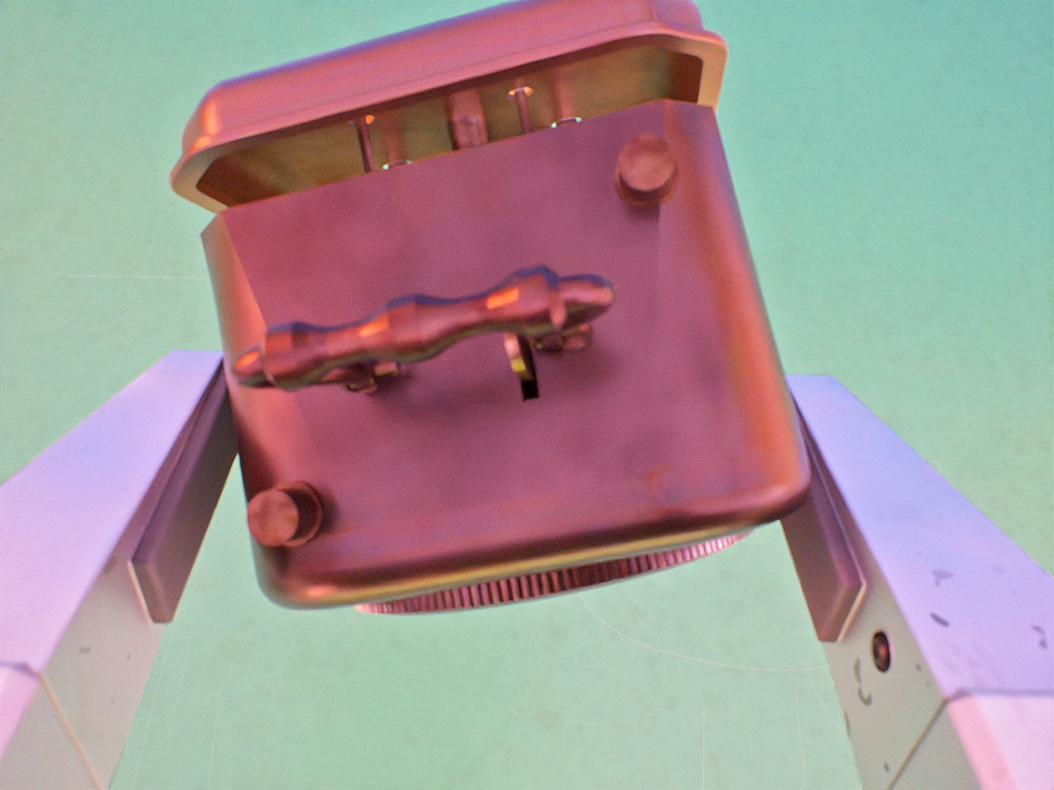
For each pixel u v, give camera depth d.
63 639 0.065
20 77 0.343
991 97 0.408
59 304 0.306
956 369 0.343
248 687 0.263
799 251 0.357
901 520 0.081
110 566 0.072
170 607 0.081
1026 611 0.072
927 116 0.398
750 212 0.362
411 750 0.262
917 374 0.340
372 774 0.258
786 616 0.293
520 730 0.268
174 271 0.317
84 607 0.068
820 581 0.084
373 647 0.272
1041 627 0.070
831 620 0.081
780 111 0.387
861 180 0.377
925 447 0.327
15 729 0.057
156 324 0.307
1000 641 0.069
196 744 0.255
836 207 0.369
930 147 0.390
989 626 0.070
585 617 0.284
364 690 0.267
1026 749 0.058
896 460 0.089
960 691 0.062
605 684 0.277
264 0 0.375
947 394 0.338
